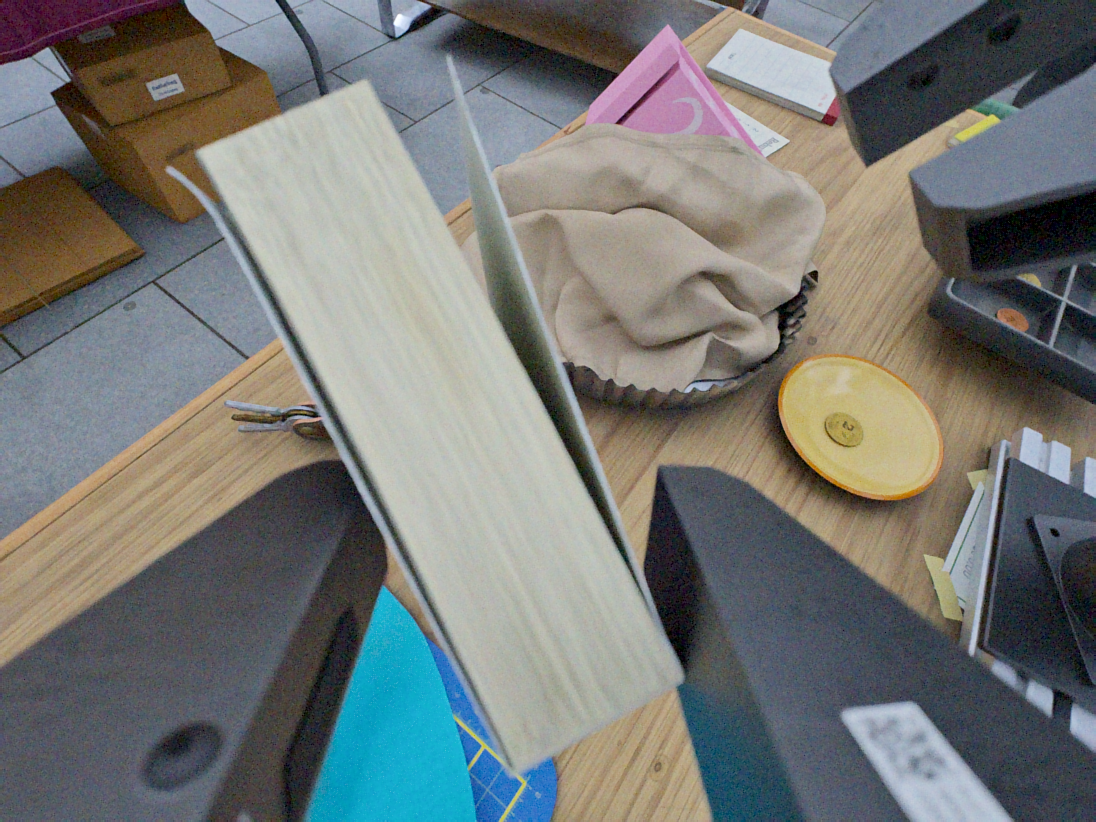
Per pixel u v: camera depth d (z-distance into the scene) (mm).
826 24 2299
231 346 1242
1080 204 103
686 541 81
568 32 1762
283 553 74
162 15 1238
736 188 379
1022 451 350
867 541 341
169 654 59
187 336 1243
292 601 66
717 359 391
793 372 382
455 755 261
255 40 1873
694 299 360
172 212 1384
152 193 1363
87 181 1464
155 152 1262
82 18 931
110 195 1445
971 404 403
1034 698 273
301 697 65
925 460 360
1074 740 54
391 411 85
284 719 60
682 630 82
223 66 1295
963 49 115
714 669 69
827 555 78
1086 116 89
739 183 378
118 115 1216
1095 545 288
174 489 320
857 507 353
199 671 57
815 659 62
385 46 1923
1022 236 107
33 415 1115
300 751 64
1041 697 274
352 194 90
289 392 359
